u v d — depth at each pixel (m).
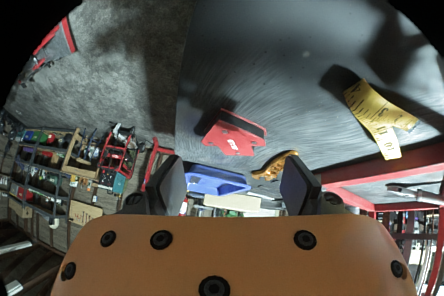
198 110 0.129
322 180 0.223
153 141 2.070
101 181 1.469
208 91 0.102
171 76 0.879
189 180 0.465
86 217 1.882
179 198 0.093
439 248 0.113
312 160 0.197
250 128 0.138
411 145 0.080
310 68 0.063
